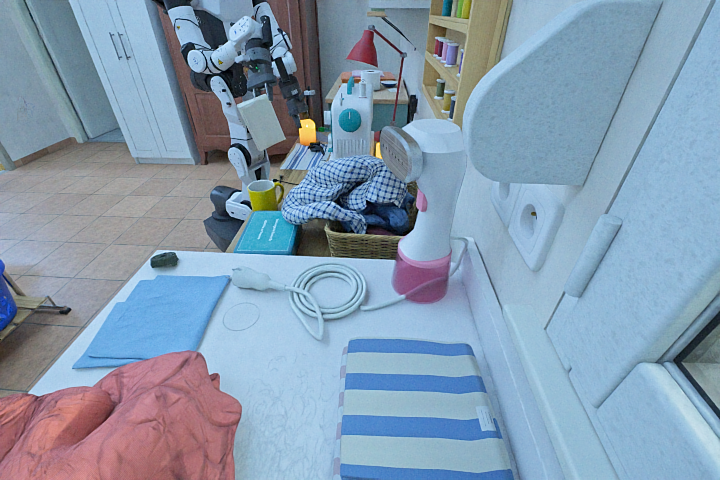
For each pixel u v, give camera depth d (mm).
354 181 799
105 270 1898
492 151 266
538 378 291
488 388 406
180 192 2706
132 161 3267
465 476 305
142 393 298
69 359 439
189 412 297
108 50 2602
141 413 278
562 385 285
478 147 265
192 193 2691
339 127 1037
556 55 223
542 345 319
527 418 319
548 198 320
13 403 281
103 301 1696
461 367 399
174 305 516
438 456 319
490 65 486
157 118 2909
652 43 210
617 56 220
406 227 807
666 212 178
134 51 2595
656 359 193
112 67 2677
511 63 231
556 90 236
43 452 244
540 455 292
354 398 368
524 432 321
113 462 247
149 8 2436
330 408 387
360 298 515
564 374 293
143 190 2740
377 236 699
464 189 654
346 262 609
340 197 837
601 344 225
